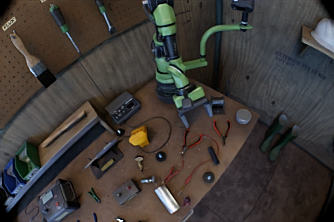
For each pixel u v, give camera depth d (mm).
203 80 1377
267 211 862
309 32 453
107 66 590
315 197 734
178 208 393
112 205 442
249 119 525
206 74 1357
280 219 768
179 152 537
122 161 555
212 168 472
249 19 801
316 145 893
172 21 278
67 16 339
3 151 341
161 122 642
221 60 1311
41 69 330
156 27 378
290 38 652
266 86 1085
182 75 382
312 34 422
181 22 752
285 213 784
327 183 746
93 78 569
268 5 617
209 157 500
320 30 358
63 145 462
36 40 304
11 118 345
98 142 636
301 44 610
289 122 1080
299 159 1041
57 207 374
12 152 382
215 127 559
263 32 790
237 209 961
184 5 686
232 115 590
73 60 445
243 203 979
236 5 371
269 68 950
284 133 1208
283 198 880
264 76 1039
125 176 511
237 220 898
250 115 535
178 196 433
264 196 958
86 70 524
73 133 490
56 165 588
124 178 507
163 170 504
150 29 639
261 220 830
